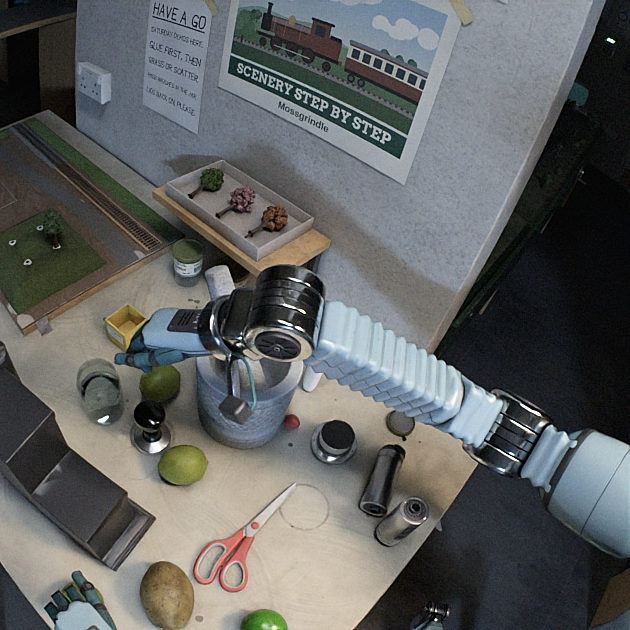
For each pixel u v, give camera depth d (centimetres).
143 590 52.6
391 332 49.2
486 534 154.5
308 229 87.5
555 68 48.3
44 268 84.2
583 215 337.1
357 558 66.5
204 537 64.6
